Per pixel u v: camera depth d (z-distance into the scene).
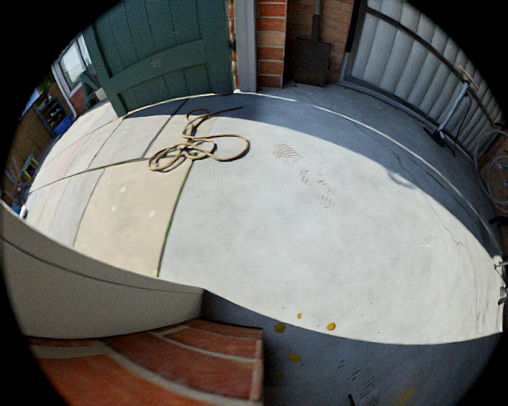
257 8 0.219
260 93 0.584
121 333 0.079
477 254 0.282
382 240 0.325
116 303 0.082
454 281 0.261
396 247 0.317
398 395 0.150
